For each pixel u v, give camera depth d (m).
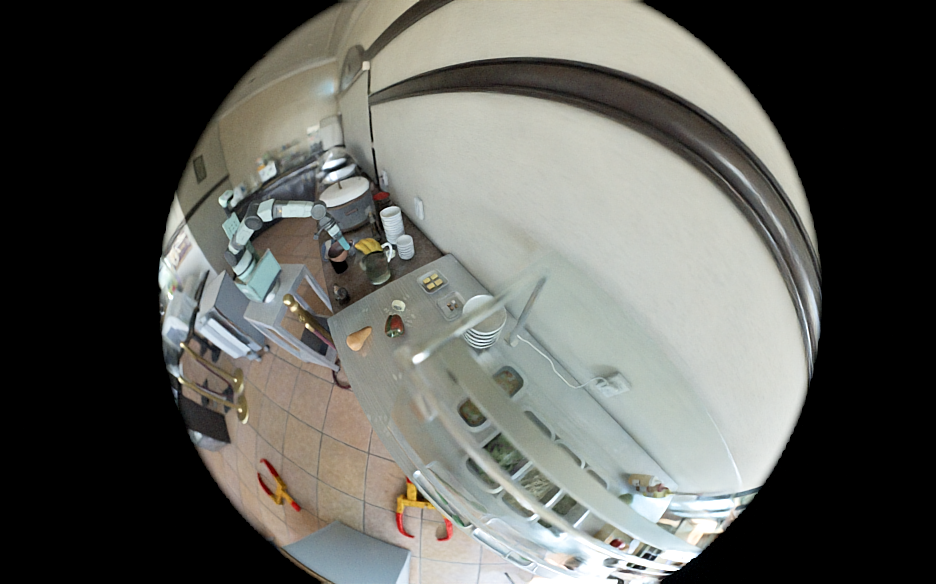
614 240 0.357
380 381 0.592
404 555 0.416
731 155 0.074
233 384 0.697
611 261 0.386
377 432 0.486
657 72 0.084
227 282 0.654
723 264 0.179
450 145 0.575
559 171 0.369
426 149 0.693
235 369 0.819
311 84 1.049
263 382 0.942
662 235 0.267
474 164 0.549
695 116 0.090
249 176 1.337
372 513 0.654
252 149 1.016
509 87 0.296
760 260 0.102
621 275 0.381
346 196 0.913
